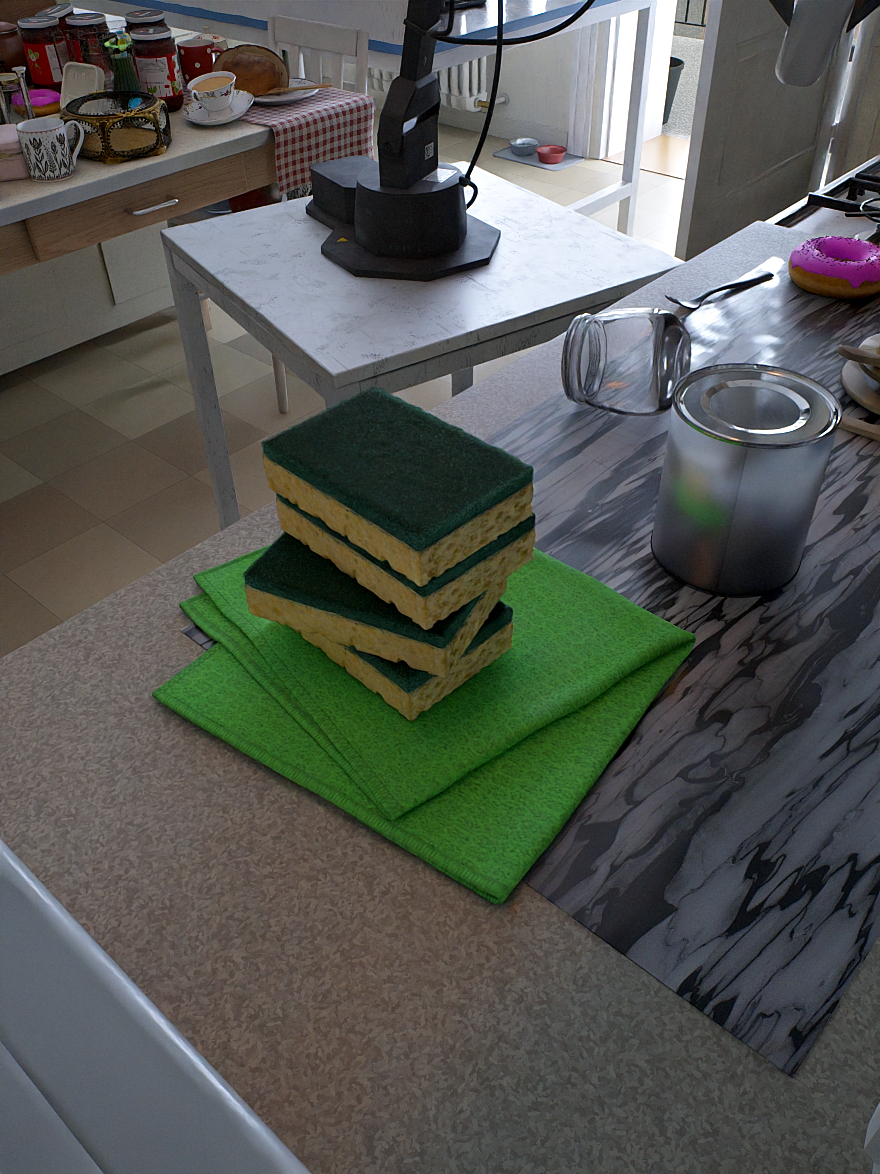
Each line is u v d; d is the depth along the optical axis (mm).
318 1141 404
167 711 589
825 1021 437
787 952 463
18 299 2631
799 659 611
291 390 2718
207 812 532
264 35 2644
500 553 534
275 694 581
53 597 2063
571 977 456
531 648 601
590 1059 428
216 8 2681
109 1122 165
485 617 569
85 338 2834
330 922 480
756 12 2750
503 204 1297
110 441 2532
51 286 2685
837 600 652
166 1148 161
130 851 513
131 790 544
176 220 2471
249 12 2612
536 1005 446
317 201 1275
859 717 573
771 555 635
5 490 2370
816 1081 419
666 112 4527
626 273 1120
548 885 492
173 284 1286
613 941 469
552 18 2645
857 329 952
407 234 1122
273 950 469
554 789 529
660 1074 422
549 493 752
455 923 478
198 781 548
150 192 1890
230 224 1260
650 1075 422
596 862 502
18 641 1962
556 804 519
